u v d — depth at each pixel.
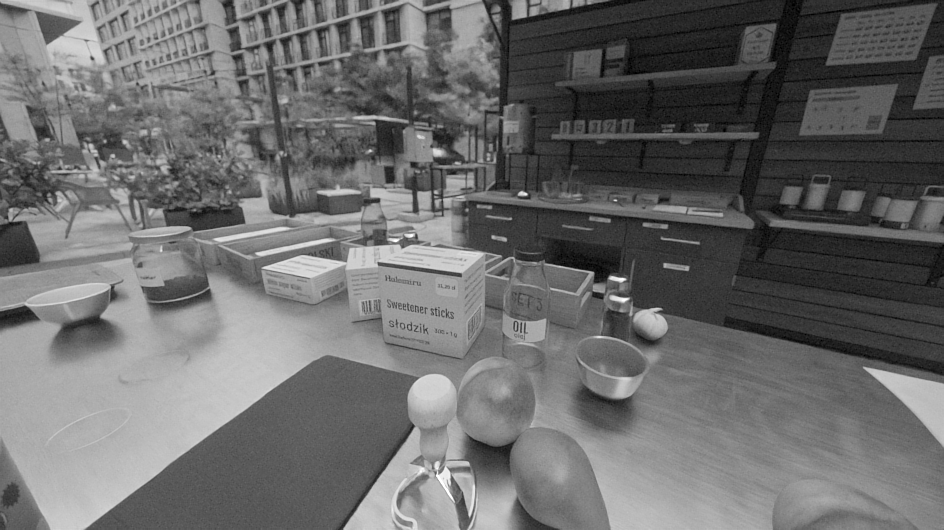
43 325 0.507
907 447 0.323
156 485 0.265
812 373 0.432
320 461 0.289
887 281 1.654
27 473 0.278
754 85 1.722
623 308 0.466
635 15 1.905
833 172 1.655
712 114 1.840
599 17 1.997
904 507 0.266
